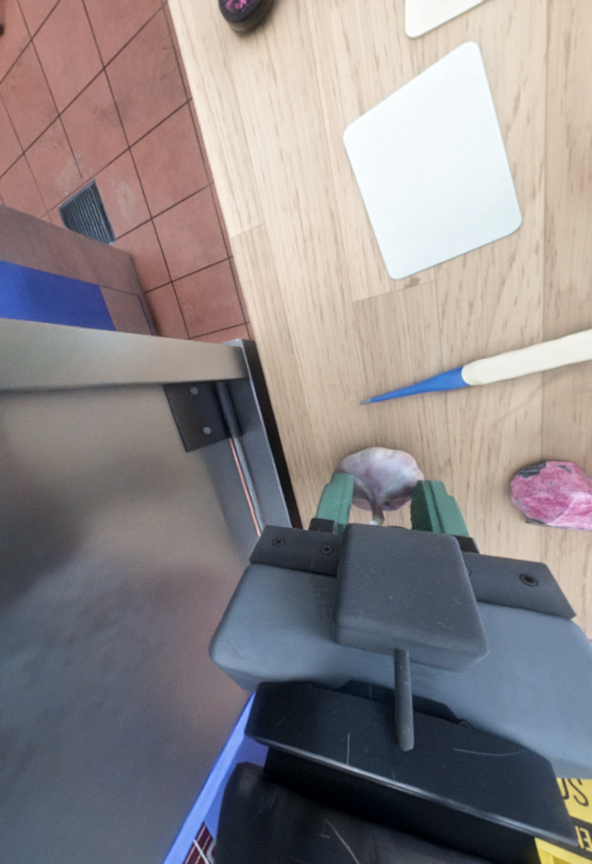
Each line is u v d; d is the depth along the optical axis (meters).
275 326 0.203
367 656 0.072
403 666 0.062
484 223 0.140
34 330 0.105
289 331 0.200
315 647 0.075
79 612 0.135
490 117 0.127
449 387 0.163
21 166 1.337
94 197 1.235
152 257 1.218
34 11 1.059
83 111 1.116
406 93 0.135
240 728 0.225
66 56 1.068
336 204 0.163
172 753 0.172
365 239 0.163
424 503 0.134
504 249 0.141
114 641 0.148
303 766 0.059
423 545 0.081
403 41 0.131
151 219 1.158
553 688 0.064
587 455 0.156
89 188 1.239
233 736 0.217
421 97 0.134
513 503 0.169
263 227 0.183
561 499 0.143
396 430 0.194
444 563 0.075
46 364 0.108
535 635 0.074
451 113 0.132
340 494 0.139
